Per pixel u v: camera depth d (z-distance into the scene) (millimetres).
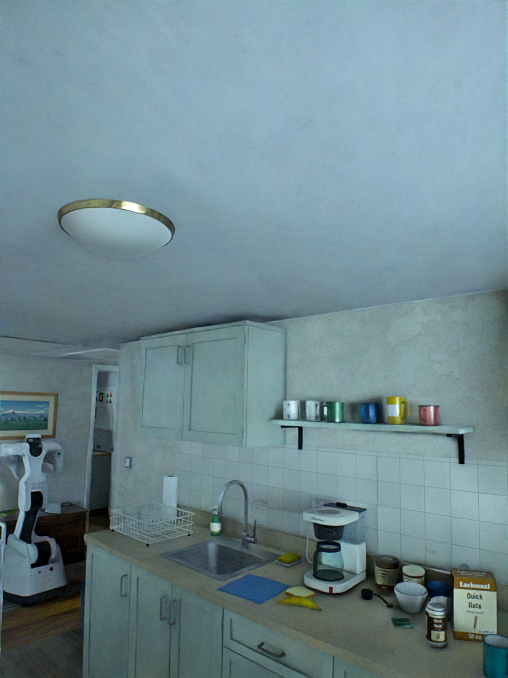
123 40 549
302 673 1371
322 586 1668
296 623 1421
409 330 1915
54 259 1444
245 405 2081
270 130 742
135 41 551
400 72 597
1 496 4214
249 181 919
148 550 2123
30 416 4501
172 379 2477
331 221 1113
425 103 659
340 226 1143
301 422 1996
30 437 3725
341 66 591
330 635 1342
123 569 2091
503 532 1553
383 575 1693
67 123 723
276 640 1457
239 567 2139
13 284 1764
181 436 2348
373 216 1076
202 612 1707
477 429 1672
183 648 1753
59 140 773
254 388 2138
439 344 1818
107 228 1047
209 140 774
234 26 527
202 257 1409
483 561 1583
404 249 1297
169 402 2468
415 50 556
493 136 733
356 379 2060
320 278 1617
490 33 520
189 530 2412
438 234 1175
